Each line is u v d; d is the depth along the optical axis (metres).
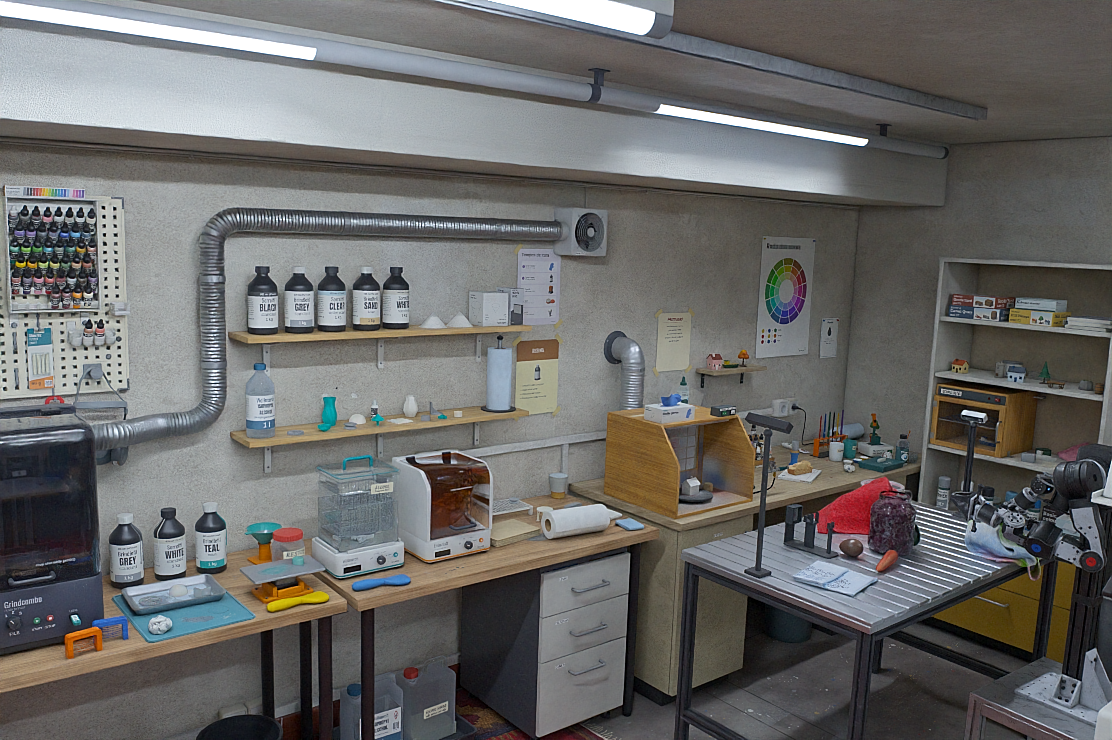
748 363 4.462
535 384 3.649
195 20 2.076
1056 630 3.828
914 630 4.291
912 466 4.327
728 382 4.388
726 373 4.194
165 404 2.771
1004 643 4.079
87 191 2.556
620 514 3.451
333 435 2.938
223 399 2.788
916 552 3.060
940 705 3.582
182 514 2.848
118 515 2.603
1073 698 2.608
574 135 2.996
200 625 2.379
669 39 2.279
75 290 2.500
